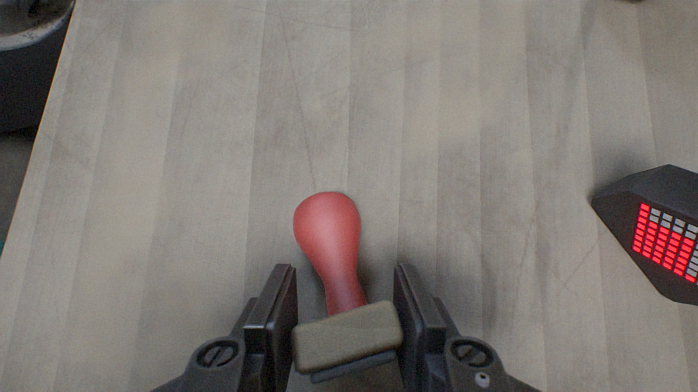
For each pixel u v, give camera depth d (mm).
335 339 93
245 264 160
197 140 174
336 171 167
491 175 162
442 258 156
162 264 162
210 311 156
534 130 166
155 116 178
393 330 92
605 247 153
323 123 172
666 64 169
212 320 156
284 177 167
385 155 167
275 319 82
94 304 160
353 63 178
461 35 178
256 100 176
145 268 162
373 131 170
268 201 165
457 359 73
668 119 163
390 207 162
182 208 167
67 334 158
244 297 157
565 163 162
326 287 127
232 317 155
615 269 151
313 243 130
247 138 172
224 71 181
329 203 133
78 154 175
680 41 171
